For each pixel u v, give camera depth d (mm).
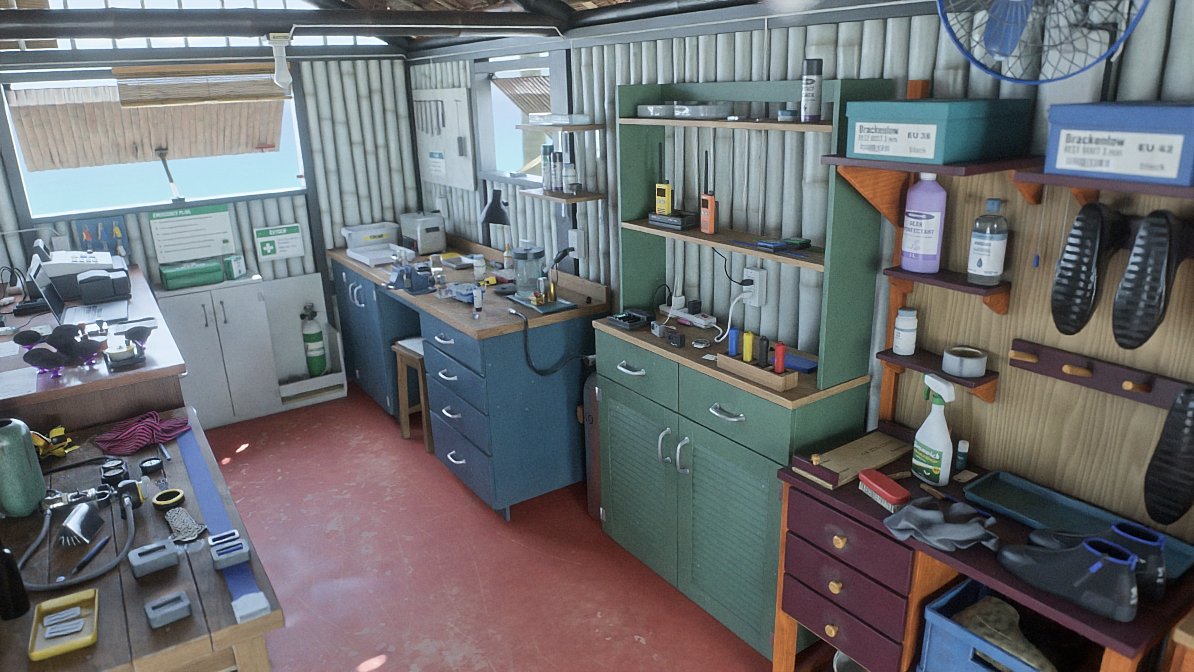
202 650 1425
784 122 2104
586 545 3119
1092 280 1514
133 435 2226
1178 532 1616
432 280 3421
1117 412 1676
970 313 1926
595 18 3030
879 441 2126
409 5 4321
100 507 1793
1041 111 1709
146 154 4423
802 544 1996
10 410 2269
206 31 2486
